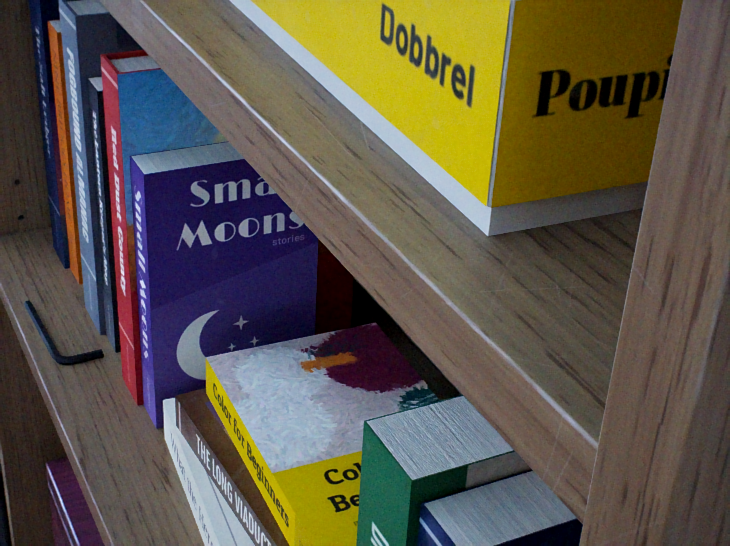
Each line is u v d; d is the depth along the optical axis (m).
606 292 0.241
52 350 0.805
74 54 0.735
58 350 0.814
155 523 0.668
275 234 0.713
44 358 0.804
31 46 0.892
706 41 0.146
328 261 0.777
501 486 0.406
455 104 0.258
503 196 0.253
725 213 0.149
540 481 0.410
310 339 0.700
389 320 0.869
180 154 0.679
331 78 0.328
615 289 0.242
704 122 0.149
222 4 0.395
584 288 0.242
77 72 0.737
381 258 0.259
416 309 0.248
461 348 0.233
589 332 0.227
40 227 0.967
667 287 0.162
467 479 0.403
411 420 0.420
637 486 0.177
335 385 0.661
